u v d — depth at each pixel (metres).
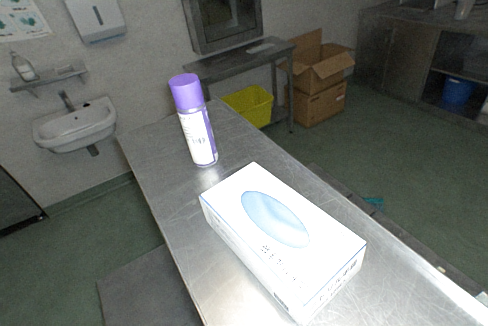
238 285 0.426
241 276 0.436
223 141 0.707
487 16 2.482
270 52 2.362
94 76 2.117
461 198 2.147
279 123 3.175
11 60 1.844
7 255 2.222
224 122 0.773
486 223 1.975
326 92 2.911
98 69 2.108
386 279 0.409
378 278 0.412
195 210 0.546
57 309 1.851
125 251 2.120
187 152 0.688
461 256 1.818
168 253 1.075
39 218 2.471
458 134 2.695
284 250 0.385
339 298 0.397
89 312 1.808
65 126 2.068
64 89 2.059
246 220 0.429
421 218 2.054
